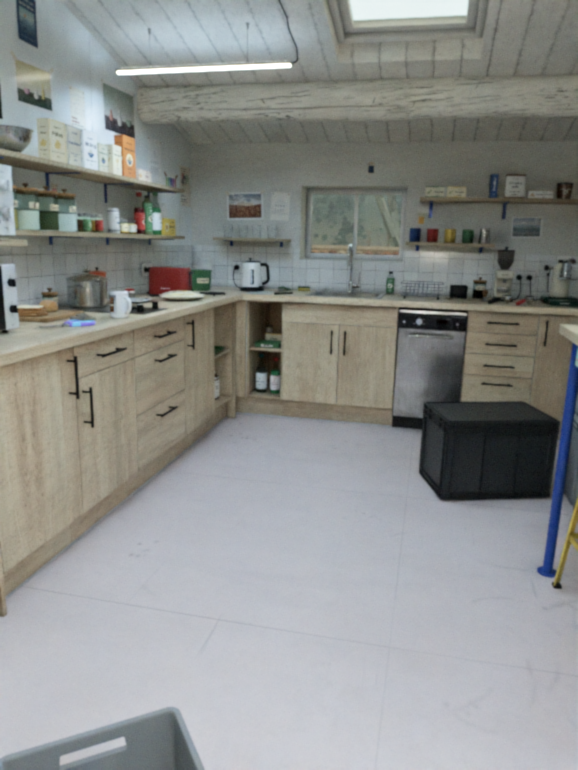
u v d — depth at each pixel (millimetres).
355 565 2474
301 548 2602
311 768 1501
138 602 2181
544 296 4215
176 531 2725
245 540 2660
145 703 1701
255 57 3437
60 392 2305
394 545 2647
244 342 4416
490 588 2326
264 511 2952
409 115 3579
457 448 3066
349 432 4227
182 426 3517
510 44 3112
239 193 4768
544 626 2095
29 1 2801
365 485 3302
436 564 2495
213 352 3937
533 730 1634
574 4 2755
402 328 4132
